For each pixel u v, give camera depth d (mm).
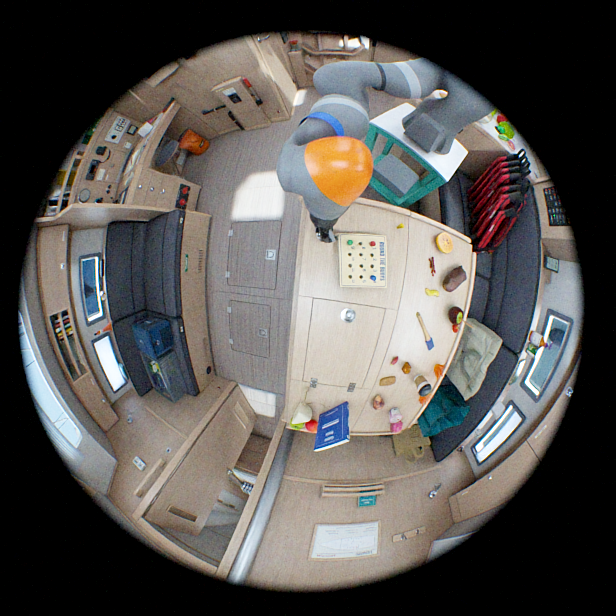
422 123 166
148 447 586
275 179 1110
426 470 619
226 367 1708
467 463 448
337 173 182
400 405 683
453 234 428
